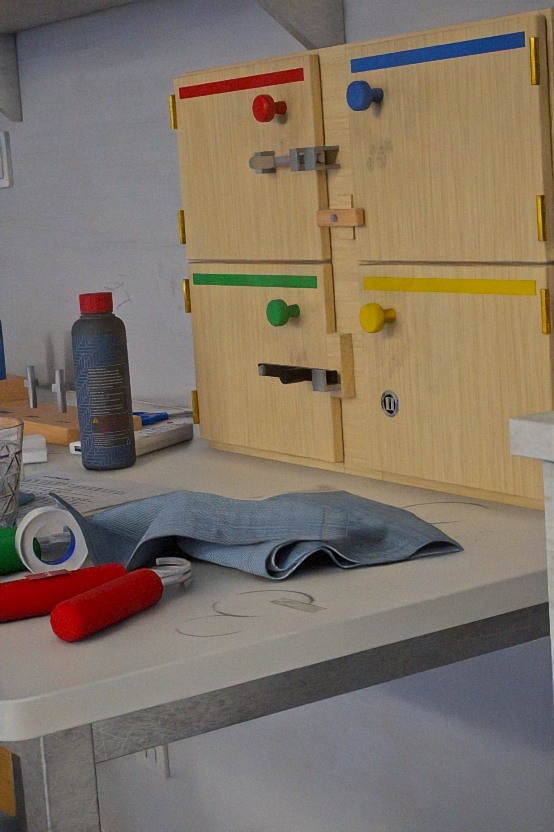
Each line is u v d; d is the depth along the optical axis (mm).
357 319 1526
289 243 1579
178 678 997
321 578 1174
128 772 2430
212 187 1681
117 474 1657
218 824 2221
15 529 1291
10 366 2583
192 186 1713
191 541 1247
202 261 1742
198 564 1243
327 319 1548
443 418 1420
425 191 1398
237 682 1021
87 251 2312
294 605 1105
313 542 1191
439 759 1786
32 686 964
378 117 1438
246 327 1664
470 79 1331
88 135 2262
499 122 1309
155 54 2083
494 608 1135
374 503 1362
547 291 1287
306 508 1237
